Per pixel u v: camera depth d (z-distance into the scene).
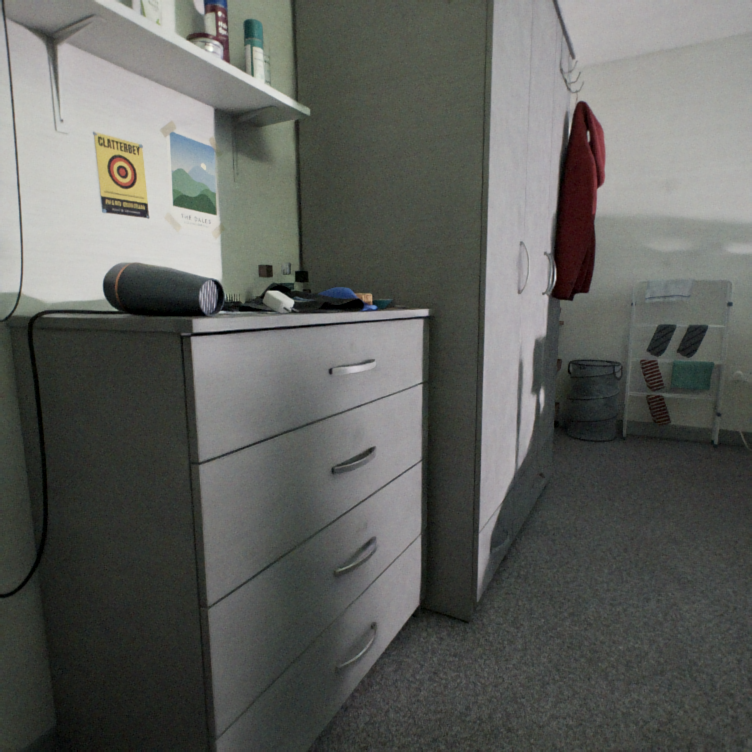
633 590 1.573
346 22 1.339
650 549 1.830
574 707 1.122
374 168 1.359
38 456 0.847
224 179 1.250
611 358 3.405
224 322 0.667
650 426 3.336
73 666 0.889
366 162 1.367
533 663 1.259
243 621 0.759
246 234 1.330
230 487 0.715
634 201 3.213
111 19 0.824
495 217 1.290
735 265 3.010
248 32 1.146
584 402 3.290
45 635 0.942
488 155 1.213
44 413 0.819
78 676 0.885
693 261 3.107
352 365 0.987
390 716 1.101
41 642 0.936
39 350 0.800
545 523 2.049
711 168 3.000
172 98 1.102
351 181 1.397
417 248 1.332
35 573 0.918
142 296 0.704
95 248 0.975
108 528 0.777
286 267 1.328
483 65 1.188
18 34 0.835
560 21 1.843
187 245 1.165
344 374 0.963
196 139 1.166
